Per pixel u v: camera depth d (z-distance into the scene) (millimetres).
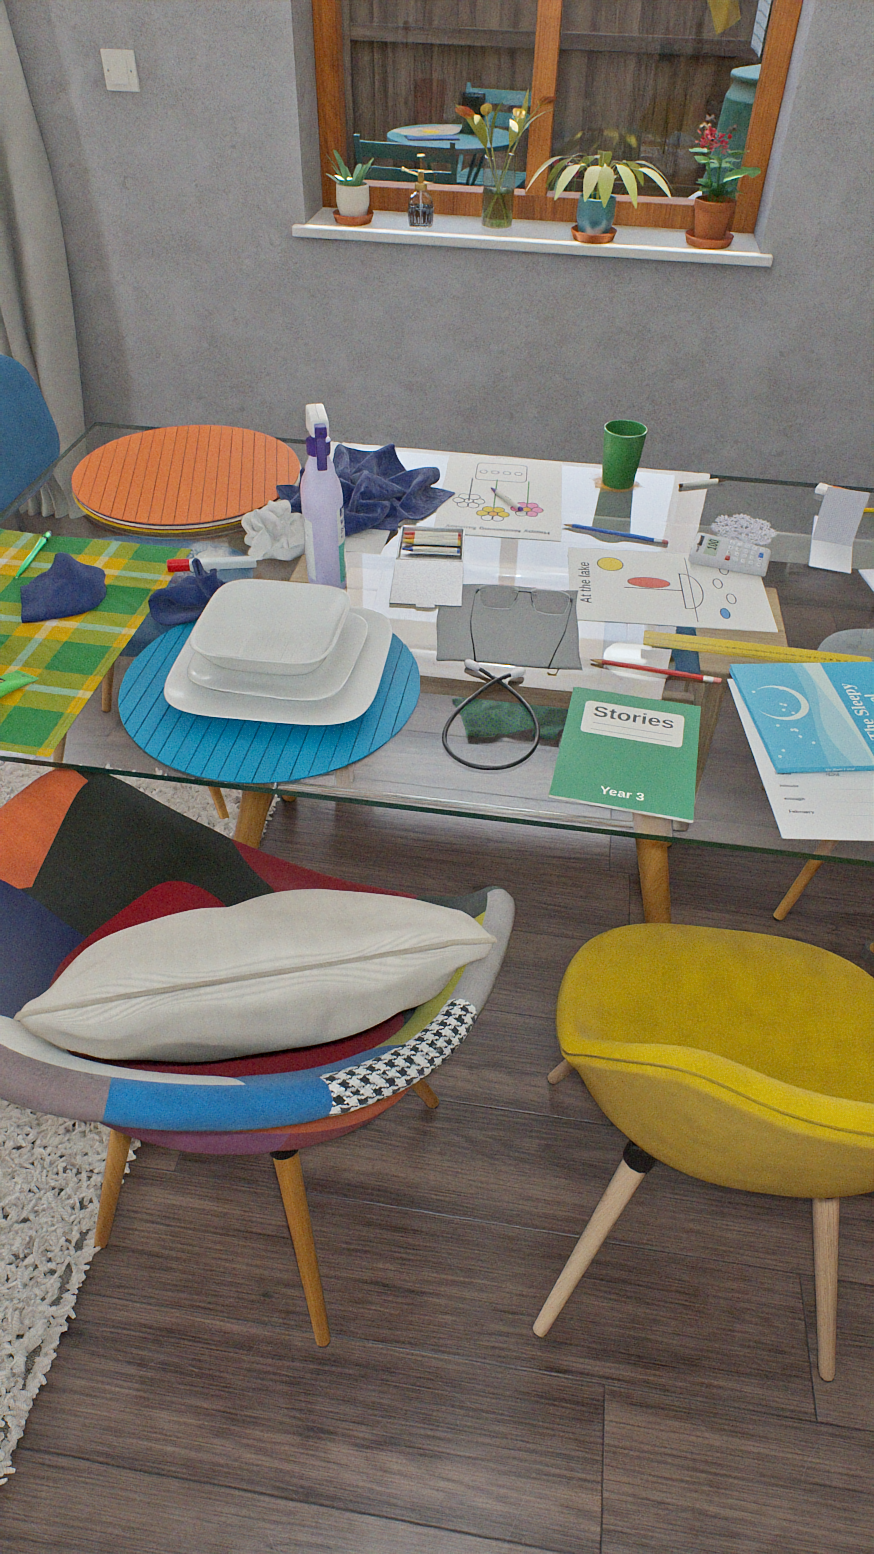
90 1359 1350
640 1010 1261
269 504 1542
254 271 2712
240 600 1317
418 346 2780
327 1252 1463
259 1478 1253
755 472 2875
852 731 1211
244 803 1555
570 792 1126
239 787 1133
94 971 825
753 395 2732
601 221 2497
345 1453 1275
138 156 2565
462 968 1052
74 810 1261
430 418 2914
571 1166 1571
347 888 1430
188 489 1645
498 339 2735
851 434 2762
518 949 1893
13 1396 1302
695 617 1414
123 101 2487
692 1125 890
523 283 2629
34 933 1192
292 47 2358
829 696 1263
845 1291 1439
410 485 1694
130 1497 1236
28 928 1181
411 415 2917
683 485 1725
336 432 2987
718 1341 1385
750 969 1314
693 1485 1258
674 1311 1413
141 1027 823
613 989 1281
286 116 2455
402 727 1212
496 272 2621
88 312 2858
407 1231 1489
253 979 843
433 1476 1259
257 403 2964
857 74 2231
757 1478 1265
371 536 1573
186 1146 1017
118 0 2348
